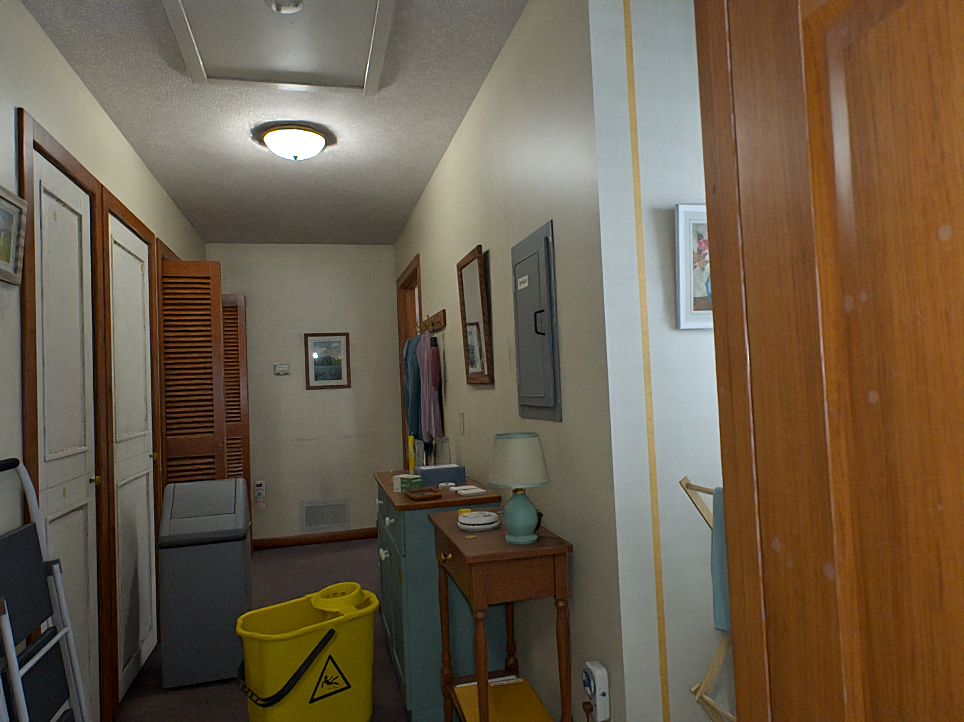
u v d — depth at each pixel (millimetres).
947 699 455
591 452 1690
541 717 1861
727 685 1614
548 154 1919
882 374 503
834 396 562
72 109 2323
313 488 5257
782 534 637
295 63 2361
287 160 3368
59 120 2197
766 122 637
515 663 2263
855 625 551
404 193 4044
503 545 1785
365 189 3926
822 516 577
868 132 507
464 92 2669
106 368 2557
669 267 1634
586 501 1732
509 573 1742
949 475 446
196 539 2802
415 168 3584
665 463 1603
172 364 3596
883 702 518
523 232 2168
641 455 1588
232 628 2827
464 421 3127
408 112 2841
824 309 568
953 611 447
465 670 2382
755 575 734
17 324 1833
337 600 2423
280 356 5246
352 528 5316
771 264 638
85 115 2458
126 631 2765
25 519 1829
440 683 2357
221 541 2827
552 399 1914
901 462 487
